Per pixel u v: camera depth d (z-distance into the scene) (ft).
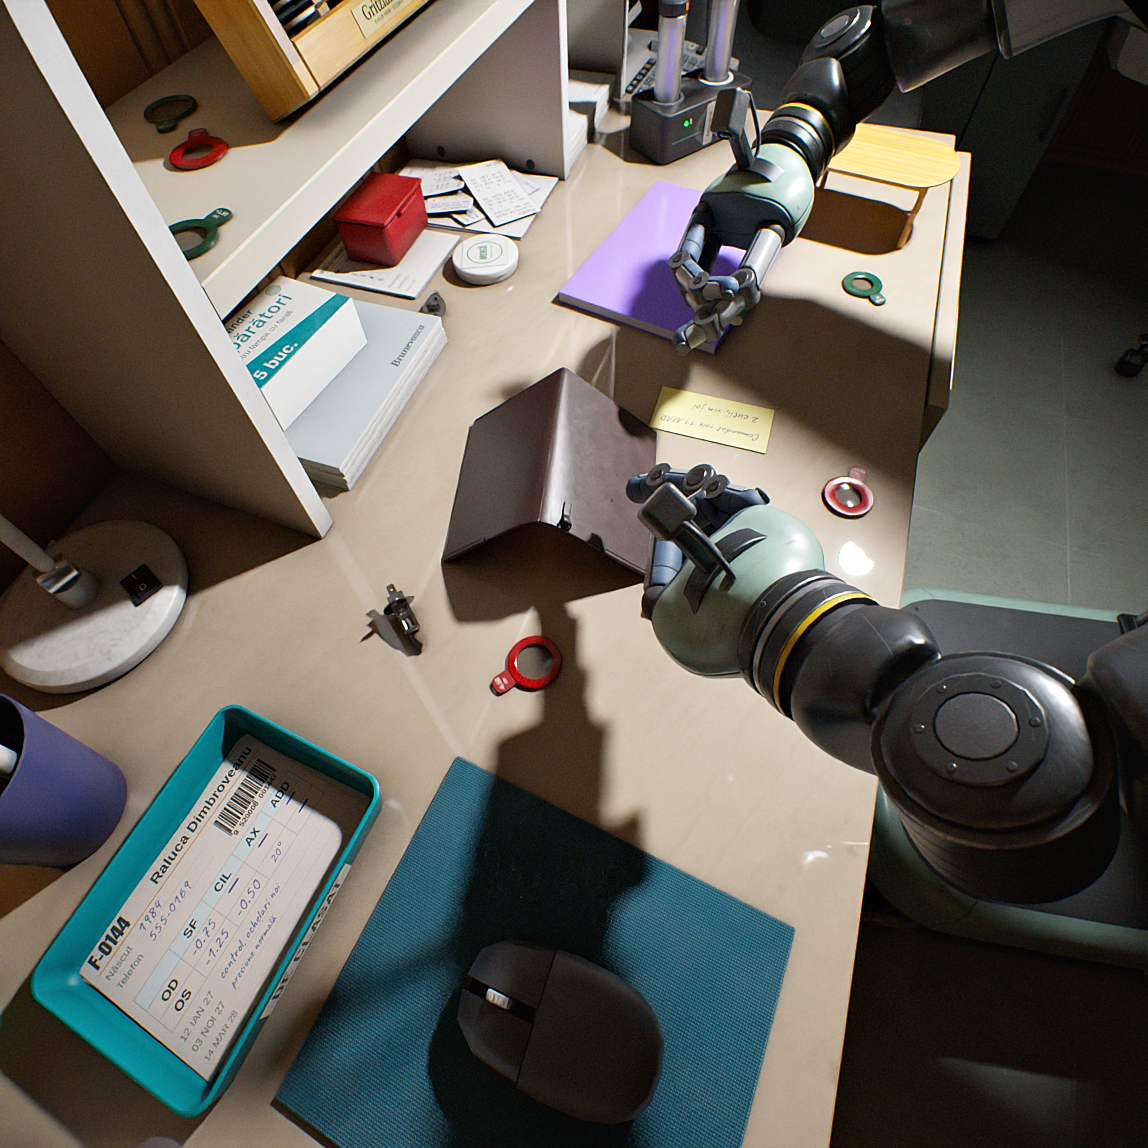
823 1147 0.953
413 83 1.428
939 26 1.379
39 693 1.428
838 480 1.584
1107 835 0.564
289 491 1.444
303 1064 1.038
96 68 1.449
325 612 1.491
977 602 3.163
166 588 1.481
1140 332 5.306
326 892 1.097
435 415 1.801
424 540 1.580
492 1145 0.971
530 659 1.398
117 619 1.435
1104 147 6.433
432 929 1.129
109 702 1.406
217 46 1.610
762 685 0.836
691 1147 0.955
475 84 2.248
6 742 1.121
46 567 1.369
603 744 1.292
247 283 1.156
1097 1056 2.887
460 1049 1.036
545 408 1.519
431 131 2.453
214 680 1.418
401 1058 1.035
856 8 1.503
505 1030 0.962
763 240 1.467
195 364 1.161
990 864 0.572
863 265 2.037
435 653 1.419
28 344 1.365
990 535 4.367
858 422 1.693
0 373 1.451
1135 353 4.923
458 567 1.533
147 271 0.992
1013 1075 2.878
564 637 1.420
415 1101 1.005
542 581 1.498
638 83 3.203
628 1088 0.904
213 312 1.097
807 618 0.781
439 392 1.848
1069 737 0.541
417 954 1.110
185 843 1.224
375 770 1.293
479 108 2.311
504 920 1.130
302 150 1.290
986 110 5.183
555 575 1.504
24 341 1.361
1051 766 0.535
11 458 1.525
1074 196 6.370
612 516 1.468
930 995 3.056
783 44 4.699
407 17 1.479
